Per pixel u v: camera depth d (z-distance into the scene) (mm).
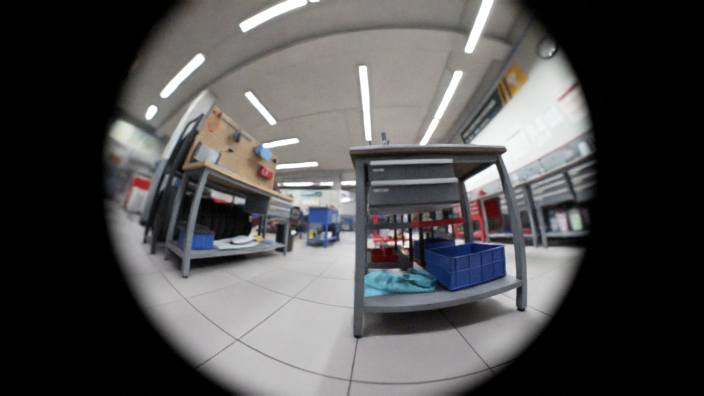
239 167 1503
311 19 1355
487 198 1768
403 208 603
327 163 6315
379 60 2021
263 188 1376
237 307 430
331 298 705
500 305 347
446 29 1253
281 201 1701
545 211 953
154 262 431
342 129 4012
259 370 168
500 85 1517
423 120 3424
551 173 695
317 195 6676
